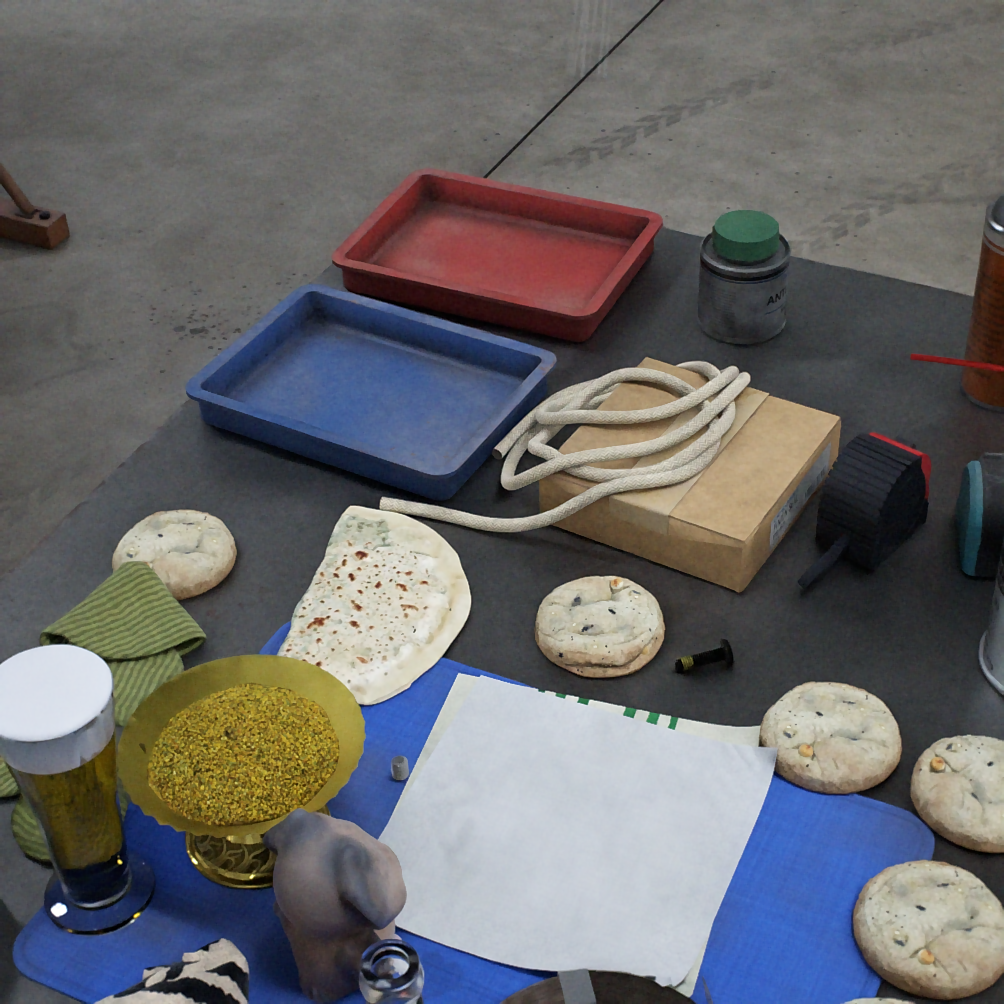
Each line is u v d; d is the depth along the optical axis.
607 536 1.350
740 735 1.195
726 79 3.828
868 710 1.186
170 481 1.437
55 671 1.013
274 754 1.073
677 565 1.328
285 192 3.526
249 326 3.165
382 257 1.679
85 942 1.089
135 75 3.948
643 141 3.631
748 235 1.511
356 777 1.184
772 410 1.397
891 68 3.839
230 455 1.460
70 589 1.341
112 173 3.610
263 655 1.156
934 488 1.395
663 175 3.522
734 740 1.193
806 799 1.155
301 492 1.420
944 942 1.041
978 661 1.248
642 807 1.152
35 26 4.164
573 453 1.331
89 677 1.009
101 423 2.959
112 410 2.986
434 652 1.268
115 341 3.144
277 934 1.088
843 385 1.503
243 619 1.309
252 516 1.399
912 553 1.337
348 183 3.544
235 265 3.323
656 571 1.333
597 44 3.982
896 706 1.218
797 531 1.362
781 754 1.164
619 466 1.350
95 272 3.323
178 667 1.265
